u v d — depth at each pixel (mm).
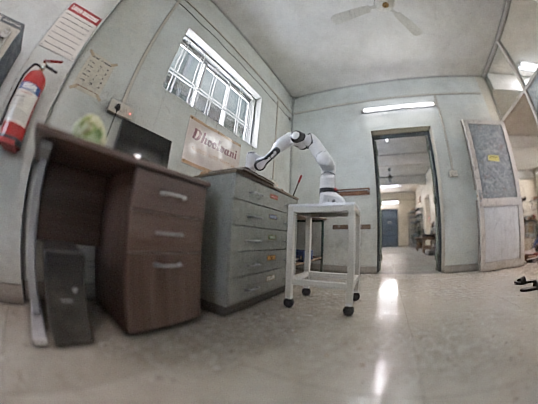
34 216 437
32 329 266
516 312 605
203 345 694
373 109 2932
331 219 2989
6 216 376
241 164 2271
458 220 2189
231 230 1113
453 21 1495
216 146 1906
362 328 924
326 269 2867
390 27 1926
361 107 3087
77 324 410
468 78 2297
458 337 620
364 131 3000
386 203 10970
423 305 1148
